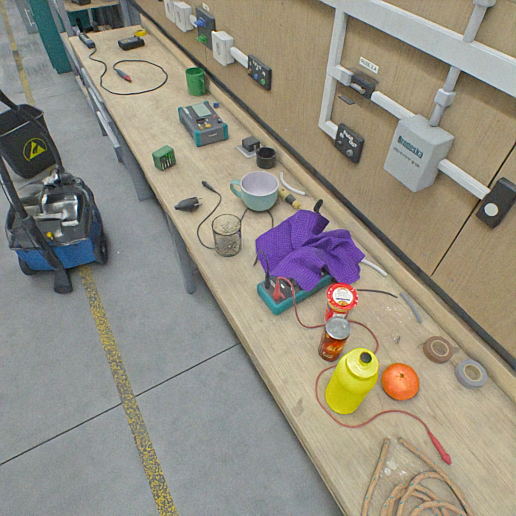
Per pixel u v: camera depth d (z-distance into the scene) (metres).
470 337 0.810
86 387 1.601
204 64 1.491
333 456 0.699
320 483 1.385
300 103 1.004
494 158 0.585
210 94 1.605
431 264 0.801
